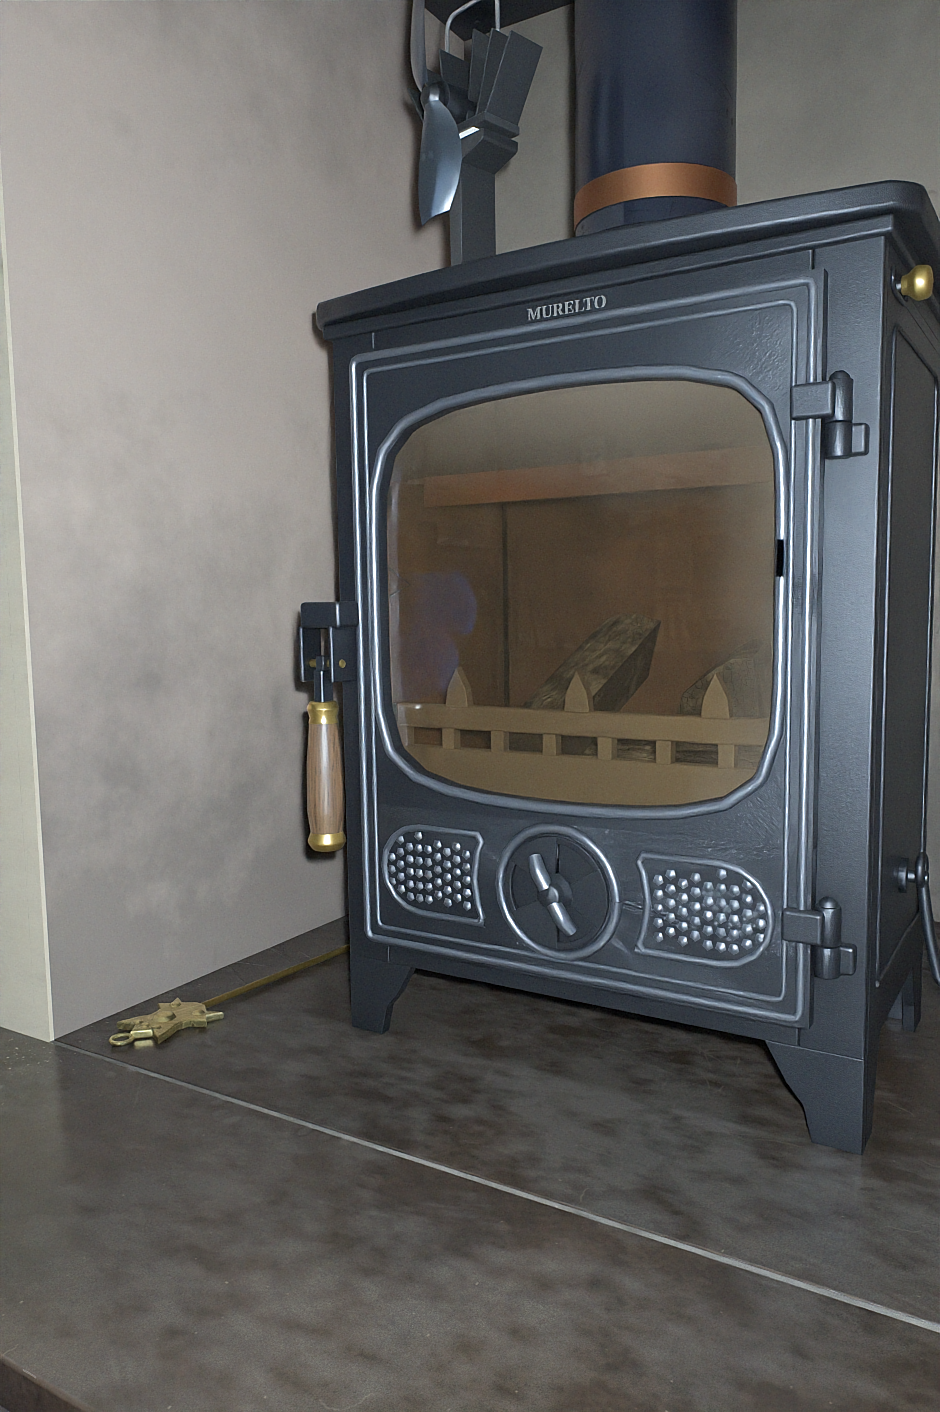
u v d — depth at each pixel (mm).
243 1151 725
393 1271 591
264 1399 497
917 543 802
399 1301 566
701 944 728
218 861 1087
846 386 645
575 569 1036
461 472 1045
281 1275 590
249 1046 898
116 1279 588
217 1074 845
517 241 1410
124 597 968
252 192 1089
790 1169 690
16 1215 652
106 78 927
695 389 980
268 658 1139
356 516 847
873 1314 549
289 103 1131
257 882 1139
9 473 871
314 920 1226
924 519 828
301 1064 861
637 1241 615
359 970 925
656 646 999
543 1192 668
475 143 842
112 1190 679
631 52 823
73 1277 591
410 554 931
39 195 875
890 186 627
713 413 973
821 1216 637
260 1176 692
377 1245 616
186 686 1038
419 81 838
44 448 889
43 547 892
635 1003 784
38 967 917
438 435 1007
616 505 1006
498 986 1029
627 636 907
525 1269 591
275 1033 924
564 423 1054
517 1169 696
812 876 685
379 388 826
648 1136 736
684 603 980
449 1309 559
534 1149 721
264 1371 516
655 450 1006
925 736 879
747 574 946
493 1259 601
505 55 819
